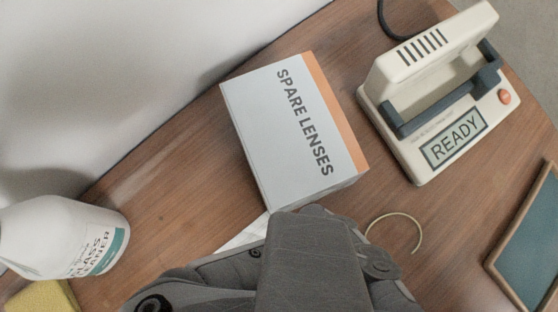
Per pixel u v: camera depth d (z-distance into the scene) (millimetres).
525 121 373
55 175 304
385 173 363
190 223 356
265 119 305
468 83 340
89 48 221
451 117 347
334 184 291
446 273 334
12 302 311
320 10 415
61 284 326
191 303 63
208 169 370
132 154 376
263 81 315
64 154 292
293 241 52
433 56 299
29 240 196
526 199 342
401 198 356
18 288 337
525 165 359
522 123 372
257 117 306
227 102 310
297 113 306
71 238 238
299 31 407
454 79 358
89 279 342
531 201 332
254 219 356
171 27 270
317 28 408
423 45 300
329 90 312
